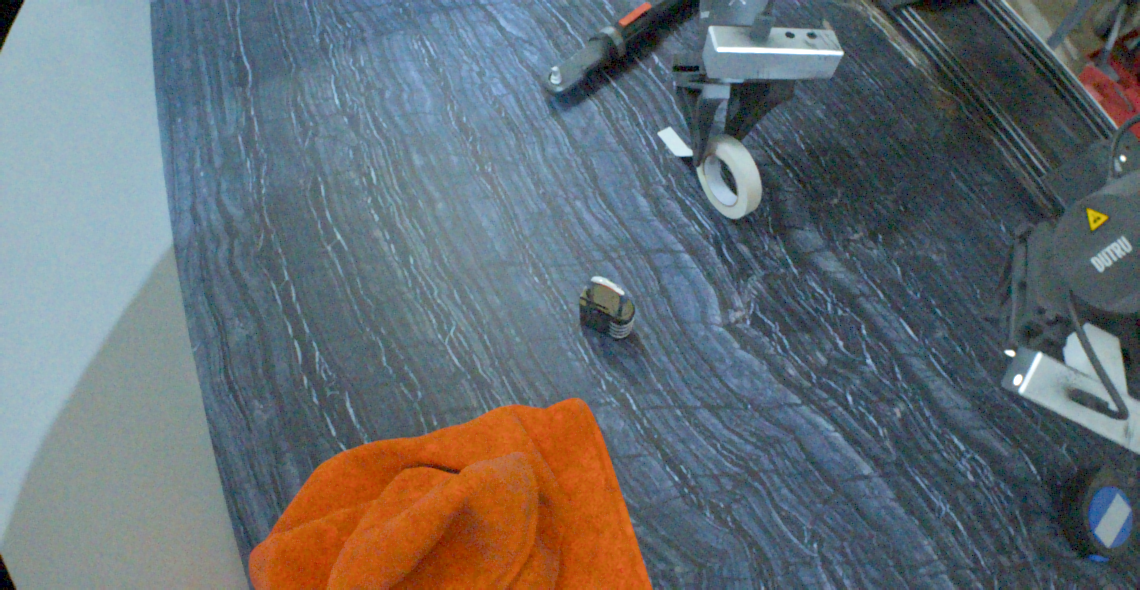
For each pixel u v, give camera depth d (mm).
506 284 518
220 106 597
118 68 529
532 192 555
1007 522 440
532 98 599
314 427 467
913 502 448
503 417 446
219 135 582
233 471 452
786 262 529
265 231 537
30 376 283
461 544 389
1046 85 624
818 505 447
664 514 445
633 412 475
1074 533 417
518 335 500
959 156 579
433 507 348
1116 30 1423
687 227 542
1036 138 592
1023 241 349
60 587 239
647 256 530
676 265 526
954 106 605
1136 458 457
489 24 640
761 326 505
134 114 537
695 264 527
